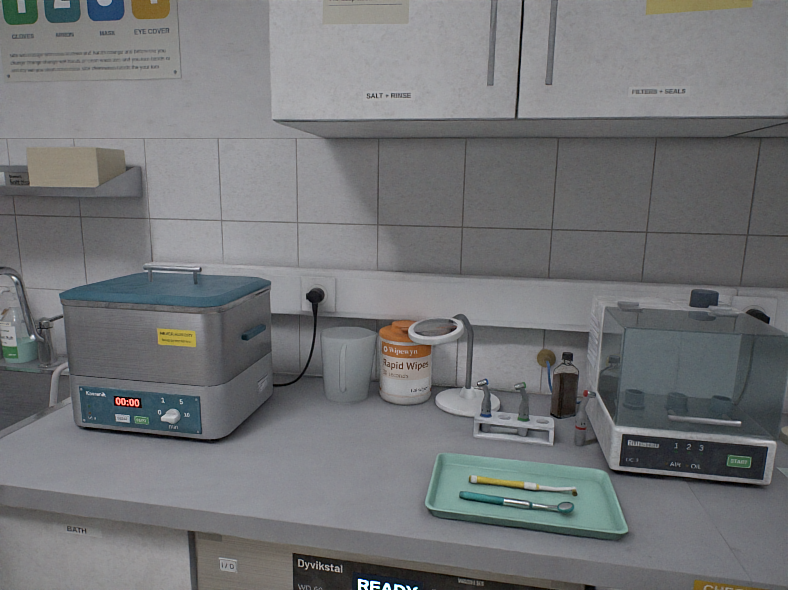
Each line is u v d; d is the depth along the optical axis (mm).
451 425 1135
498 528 791
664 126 979
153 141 1381
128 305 1002
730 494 890
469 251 1287
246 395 1115
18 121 1448
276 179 1340
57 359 1475
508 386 1330
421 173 1274
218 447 1024
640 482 923
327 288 1307
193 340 993
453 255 1295
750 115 849
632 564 719
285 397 1272
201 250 1412
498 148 1232
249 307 1108
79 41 1373
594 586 758
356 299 1309
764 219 1161
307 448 1025
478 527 793
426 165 1268
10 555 938
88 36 1366
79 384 1057
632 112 879
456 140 1246
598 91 882
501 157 1235
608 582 727
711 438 898
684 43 847
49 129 1436
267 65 1301
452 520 809
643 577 716
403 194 1290
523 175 1233
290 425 1123
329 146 1301
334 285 1304
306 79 964
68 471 930
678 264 1208
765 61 832
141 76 1360
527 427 1052
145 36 1339
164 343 1005
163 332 1001
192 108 1354
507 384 1329
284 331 1411
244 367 1099
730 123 923
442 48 913
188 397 1014
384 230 1315
